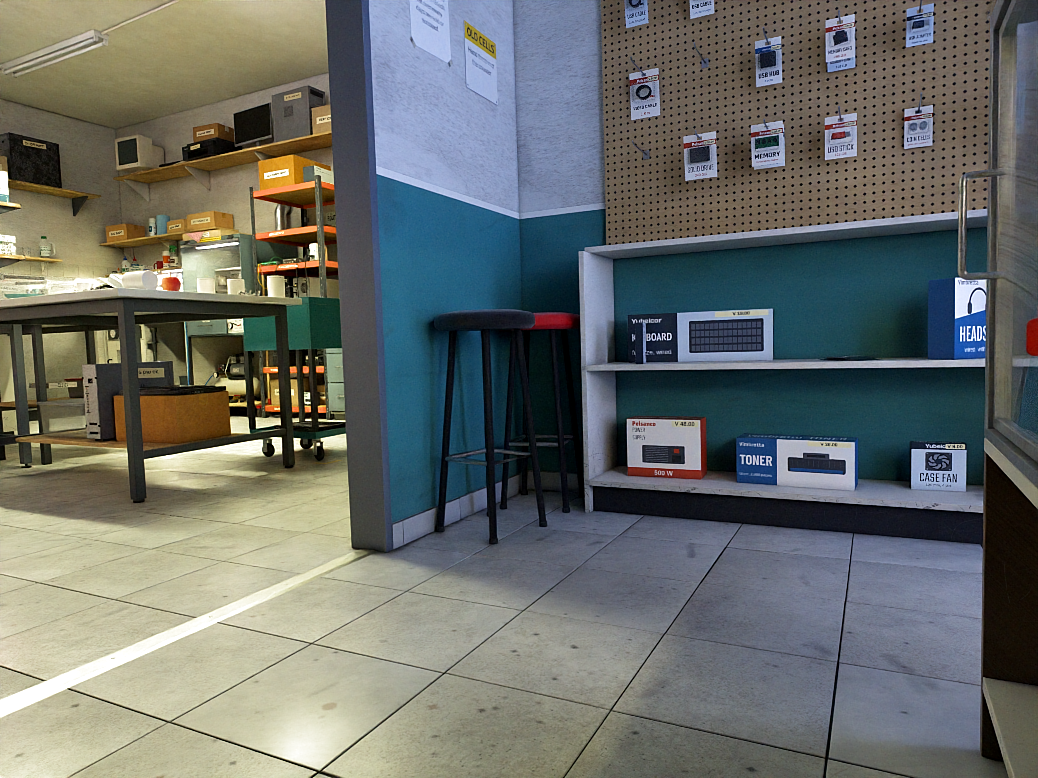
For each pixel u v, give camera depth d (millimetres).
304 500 2582
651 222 2361
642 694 1095
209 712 1081
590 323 2261
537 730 1002
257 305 3128
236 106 6559
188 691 1150
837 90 2079
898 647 1231
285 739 999
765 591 1523
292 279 5819
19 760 967
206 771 928
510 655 1246
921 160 1995
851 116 2018
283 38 5355
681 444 2223
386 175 1900
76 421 6020
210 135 6386
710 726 999
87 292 2578
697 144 2182
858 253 2104
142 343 6445
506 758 937
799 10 2109
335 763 938
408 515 1996
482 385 2368
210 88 6322
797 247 2180
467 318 1922
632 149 2372
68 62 5671
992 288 860
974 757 908
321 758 950
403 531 1960
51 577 1769
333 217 5907
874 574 1606
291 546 1981
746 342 2185
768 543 1870
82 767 946
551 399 2602
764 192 2192
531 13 2525
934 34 1959
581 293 2220
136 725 1049
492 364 2429
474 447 2322
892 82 2013
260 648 1308
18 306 2854
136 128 7221
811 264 2165
